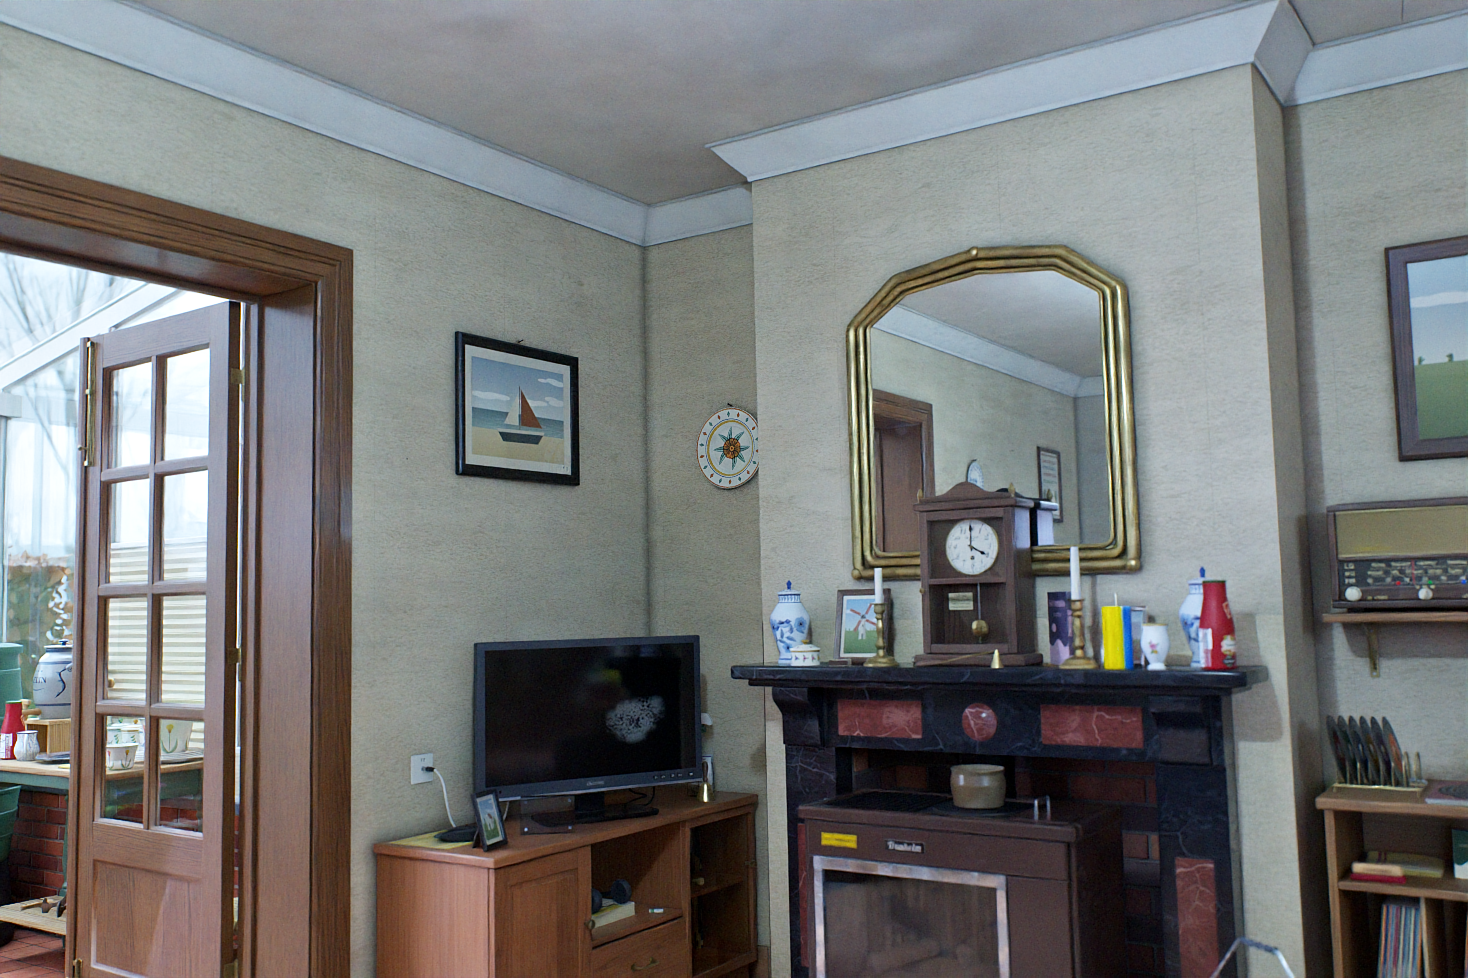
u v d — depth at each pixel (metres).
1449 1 3.193
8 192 2.862
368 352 3.695
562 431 4.354
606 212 4.561
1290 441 3.344
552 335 4.356
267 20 3.157
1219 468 3.238
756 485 4.467
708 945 4.376
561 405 4.359
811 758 3.730
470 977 3.343
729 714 4.471
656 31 3.264
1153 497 3.325
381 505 3.696
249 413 3.676
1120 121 3.435
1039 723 3.346
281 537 3.561
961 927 3.343
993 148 3.635
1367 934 3.270
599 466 4.514
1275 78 3.416
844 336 3.869
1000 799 3.216
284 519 3.559
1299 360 3.504
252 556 3.607
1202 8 3.202
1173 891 3.142
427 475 3.849
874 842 3.220
